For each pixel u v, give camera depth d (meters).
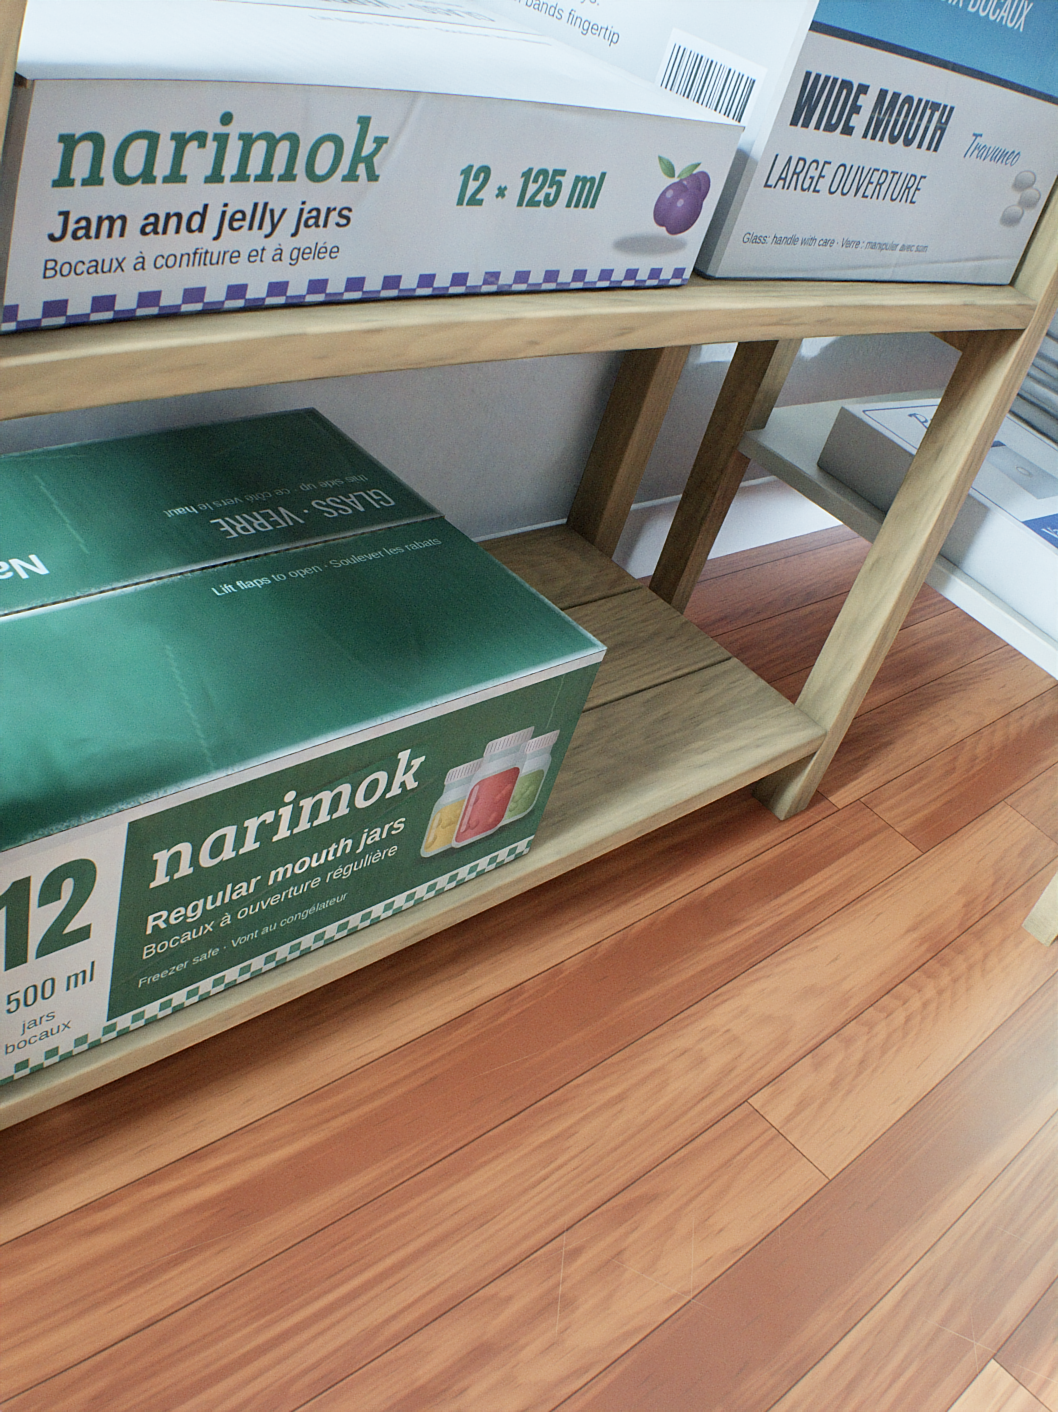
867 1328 0.678
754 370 1.049
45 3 0.378
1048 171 0.723
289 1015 0.736
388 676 0.609
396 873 0.671
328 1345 0.586
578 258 0.492
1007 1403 0.658
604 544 1.096
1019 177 0.704
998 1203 0.775
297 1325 0.590
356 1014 0.752
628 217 0.498
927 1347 0.677
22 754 0.498
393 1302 0.615
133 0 0.408
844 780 1.090
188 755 0.527
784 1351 0.653
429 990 0.783
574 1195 0.698
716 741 0.913
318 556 0.671
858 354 1.297
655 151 0.484
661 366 0.997
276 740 0.551
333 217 0.400
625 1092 0.766
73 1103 0.645
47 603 0.576
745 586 1.304
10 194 0.318
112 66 0.327
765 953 0.896
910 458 1.003
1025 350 0.804
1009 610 0.964
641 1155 0.732
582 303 0.497
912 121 0.598
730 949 0.889
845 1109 0.804
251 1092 0.687
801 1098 0.801
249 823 0.555
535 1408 0.591
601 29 0.574
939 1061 0.861
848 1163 0.769
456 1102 0.724
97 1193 0.610
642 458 1.057
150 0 0.414
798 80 0.524
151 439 0.715
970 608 0.975
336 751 0.569
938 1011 0.900
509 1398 0.591
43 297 0.344
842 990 0.889
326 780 0.577
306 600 0.638
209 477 0.701
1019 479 1.036
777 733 0.944
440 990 0.786
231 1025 0.628
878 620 0.916
